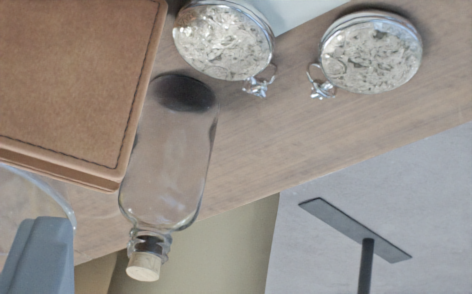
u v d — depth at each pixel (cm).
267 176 50.8
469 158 211.4
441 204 232.3
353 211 242.9
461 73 40.0
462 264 260.6
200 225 74.6
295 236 261.3
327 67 38.5
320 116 44.8
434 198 230.2
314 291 294.0
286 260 276.4
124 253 67.6
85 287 68.3
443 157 212.9
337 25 37.2
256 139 47.6
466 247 251.0
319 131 46.0
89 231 61.0
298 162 49.0
